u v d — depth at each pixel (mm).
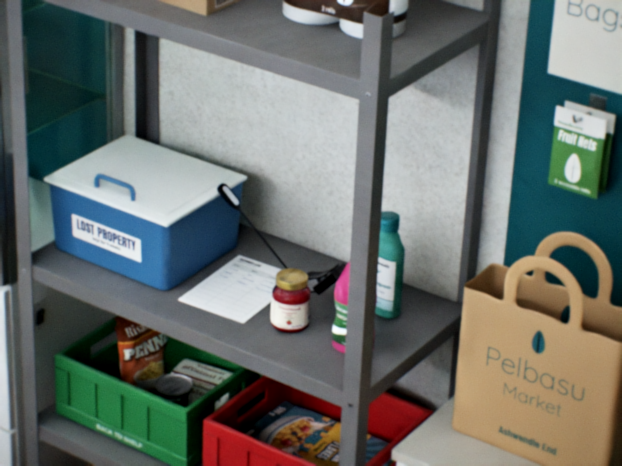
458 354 3271
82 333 3995
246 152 3723
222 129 3737
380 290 3465
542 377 3181
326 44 3106
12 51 3412
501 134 3350
